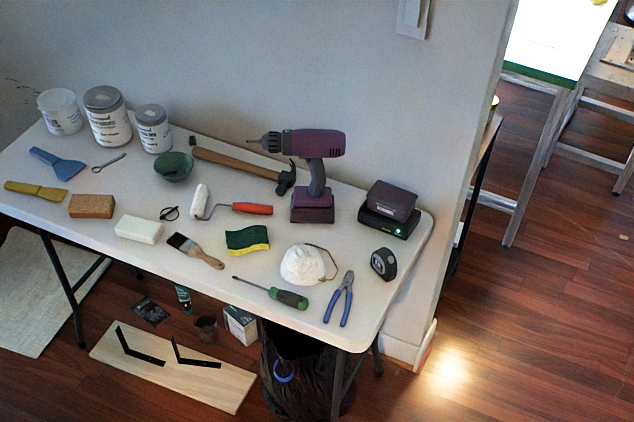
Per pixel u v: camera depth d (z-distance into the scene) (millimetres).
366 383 2237
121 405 2163
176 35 1590
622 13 3588
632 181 2840
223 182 1670
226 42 1541
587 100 2915
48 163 1678
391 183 1664
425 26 1293
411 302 2012
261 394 2202
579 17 2123
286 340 2195
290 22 1424
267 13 1431
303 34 1434
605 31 2605
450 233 1720
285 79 1551
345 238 1575
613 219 2708
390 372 2265
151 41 1640
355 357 2295
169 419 2140
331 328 1427
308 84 1534
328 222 1591
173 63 1666
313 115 1600
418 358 2188
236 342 2315
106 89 1668
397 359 2276
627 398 2235
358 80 1465
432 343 2322
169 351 2263
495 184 2804
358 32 1372
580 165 2887
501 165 2872
